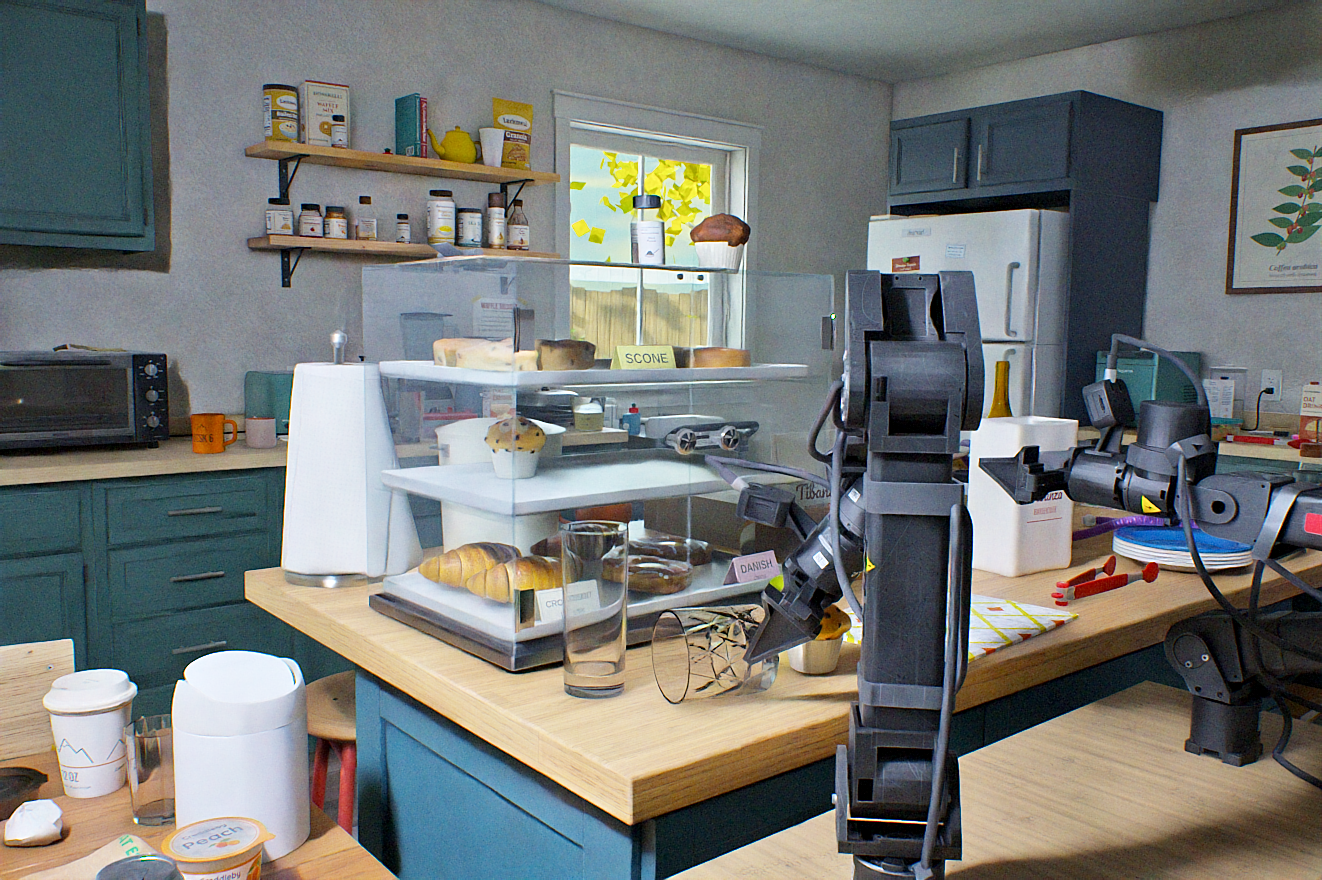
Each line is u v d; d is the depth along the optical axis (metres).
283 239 3.369
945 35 4.455
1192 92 4.262
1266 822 0.926
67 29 2.856
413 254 3.749
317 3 3.569
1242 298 4.164
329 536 1.463
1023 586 1.530
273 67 3.500
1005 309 3.971
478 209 3.851
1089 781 1.004
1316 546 0.980
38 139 2.838
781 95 4.902
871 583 0.721
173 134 3.333
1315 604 2.103
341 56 3.635
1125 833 0.902
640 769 0.883
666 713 1.011
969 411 0.701
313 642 3.153
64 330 3.197
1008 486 1.175
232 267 3.478
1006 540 1.584
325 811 2.880
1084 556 1.739
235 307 3.496
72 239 2.918
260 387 3.335
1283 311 4.055
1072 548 1.801
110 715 1.226
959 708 1.139
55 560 2.704
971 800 0.960
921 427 0.713
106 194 2.949
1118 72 4.486
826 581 0.993
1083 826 0.913
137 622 2.842
